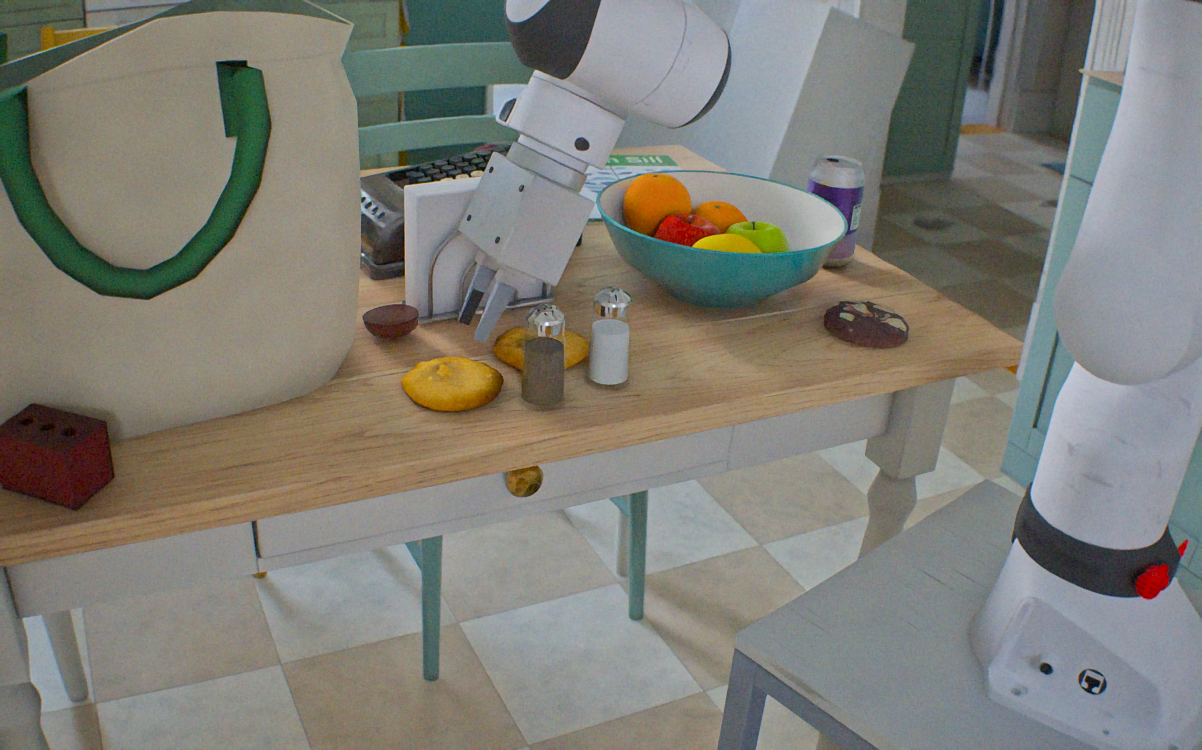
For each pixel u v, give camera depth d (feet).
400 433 2.932
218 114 2.662
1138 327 2.050
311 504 2.722
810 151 9.522
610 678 5.650
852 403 3.813
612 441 3.073
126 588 2.852
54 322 2.625
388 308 3.473
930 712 2.629
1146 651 2.473
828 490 7.394
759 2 9.706
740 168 9.719
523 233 2.902
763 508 7.156
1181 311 2.020
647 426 3.106
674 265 3.565
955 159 15.350
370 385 3.156
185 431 2.859
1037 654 2.645
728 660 5.826
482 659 5.712
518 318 3.626
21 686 2.777
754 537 6.860
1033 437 7.309
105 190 2.541
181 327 2.808
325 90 2.778
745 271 3.525
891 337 3.601
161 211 2.648
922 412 3.856
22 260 2.474
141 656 5.474
